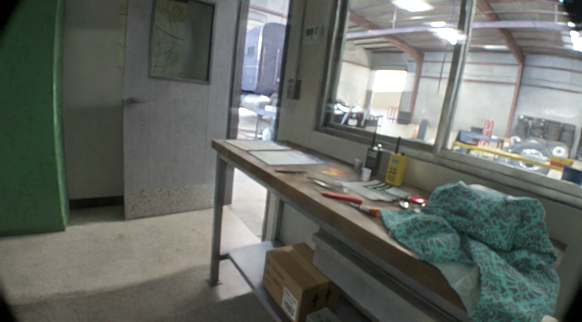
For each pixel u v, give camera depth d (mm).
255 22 15605
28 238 1716
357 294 695
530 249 513
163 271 1689
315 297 1155
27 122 1569
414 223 614
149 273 1647
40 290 1305
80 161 2194
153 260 1779
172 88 2165
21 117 1540
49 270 1476
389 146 1168
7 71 1417
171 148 2290
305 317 1157
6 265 1389
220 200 1522
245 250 1672
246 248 1695
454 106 956
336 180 982
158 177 2288
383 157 1166
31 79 1520
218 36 2265
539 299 391
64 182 2008
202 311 1423
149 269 1684
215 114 2439
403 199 871
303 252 1372
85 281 1466
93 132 2197
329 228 772
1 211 1575
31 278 1367
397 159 1002
